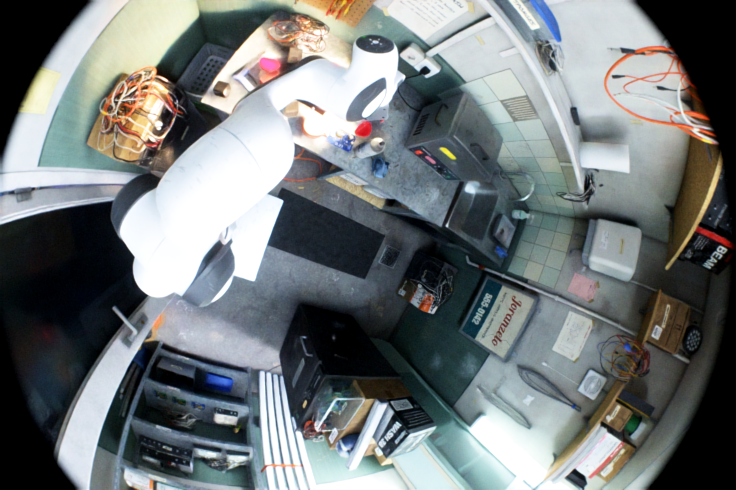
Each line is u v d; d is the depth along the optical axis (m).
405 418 0.936
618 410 0.357
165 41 0.439
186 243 0.202
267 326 1.802
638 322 0.546
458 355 1.660
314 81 0.306
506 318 1.369
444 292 1.834
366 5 0.463
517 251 1.534
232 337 1.681
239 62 0.582
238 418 1.336
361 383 1.123
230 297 1.601
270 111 0.212
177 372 1.250
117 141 0.431
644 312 0.516
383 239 2.064
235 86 0.616
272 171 0.225
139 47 0.310
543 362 1.035
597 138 0.486
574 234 1.128
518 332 1.245
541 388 0.948
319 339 1.396
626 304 0.663
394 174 1.013
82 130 0.277
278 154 0.220
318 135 0.778
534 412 0.925
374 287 2.171
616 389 0.445
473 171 0.866
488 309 1.526
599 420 0.419
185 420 1.035
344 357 1.307
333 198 1.766
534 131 0.743
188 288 0.218
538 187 1.154
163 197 0.149
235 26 0.648
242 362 1.774
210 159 0.167
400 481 1.359
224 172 0.177
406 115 0.952
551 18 0.175
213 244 0.234
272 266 1.697
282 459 1.143
